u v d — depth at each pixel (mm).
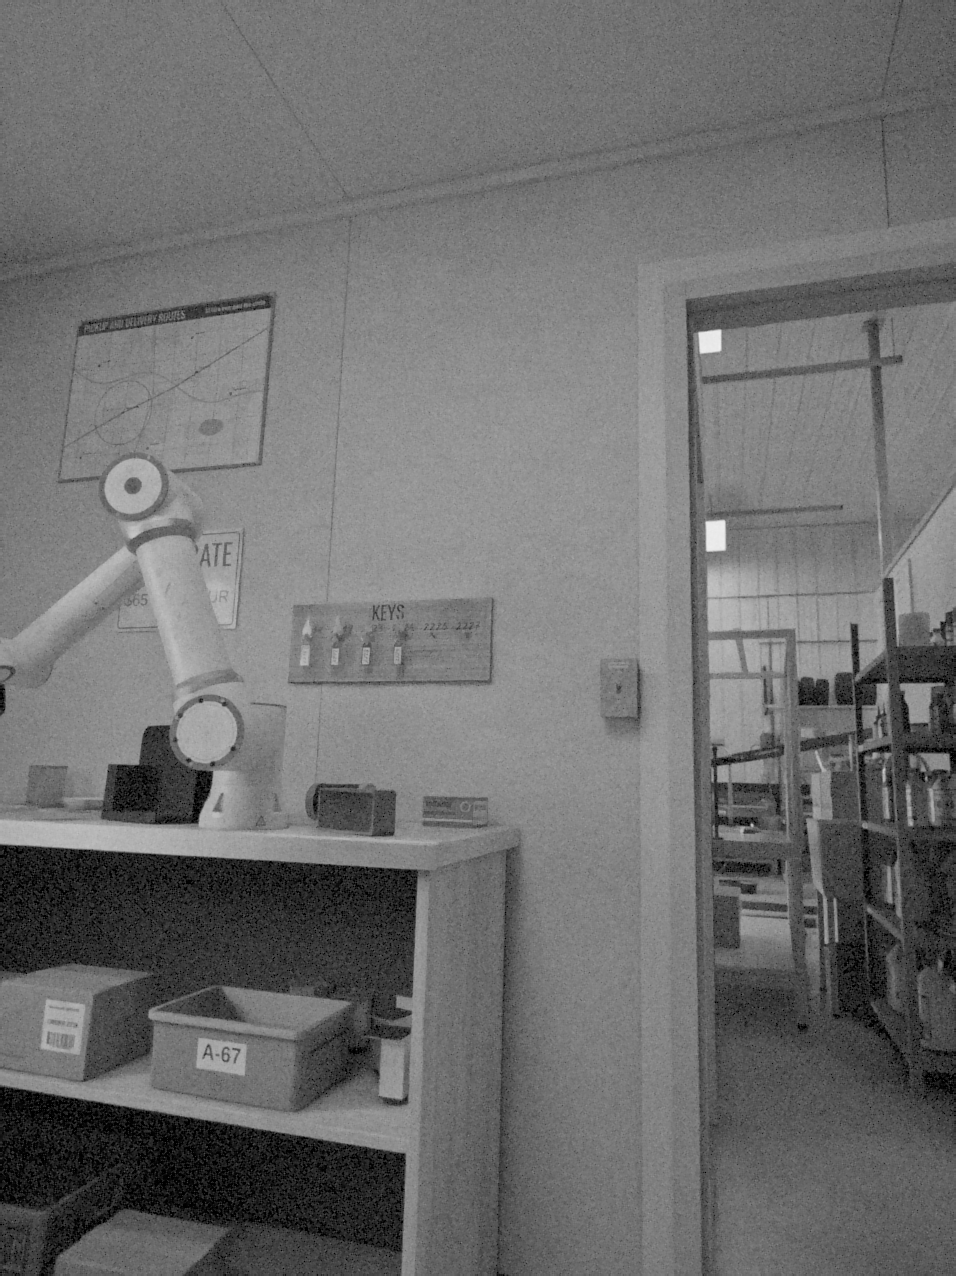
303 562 1917
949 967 3233
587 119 1779
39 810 1741
